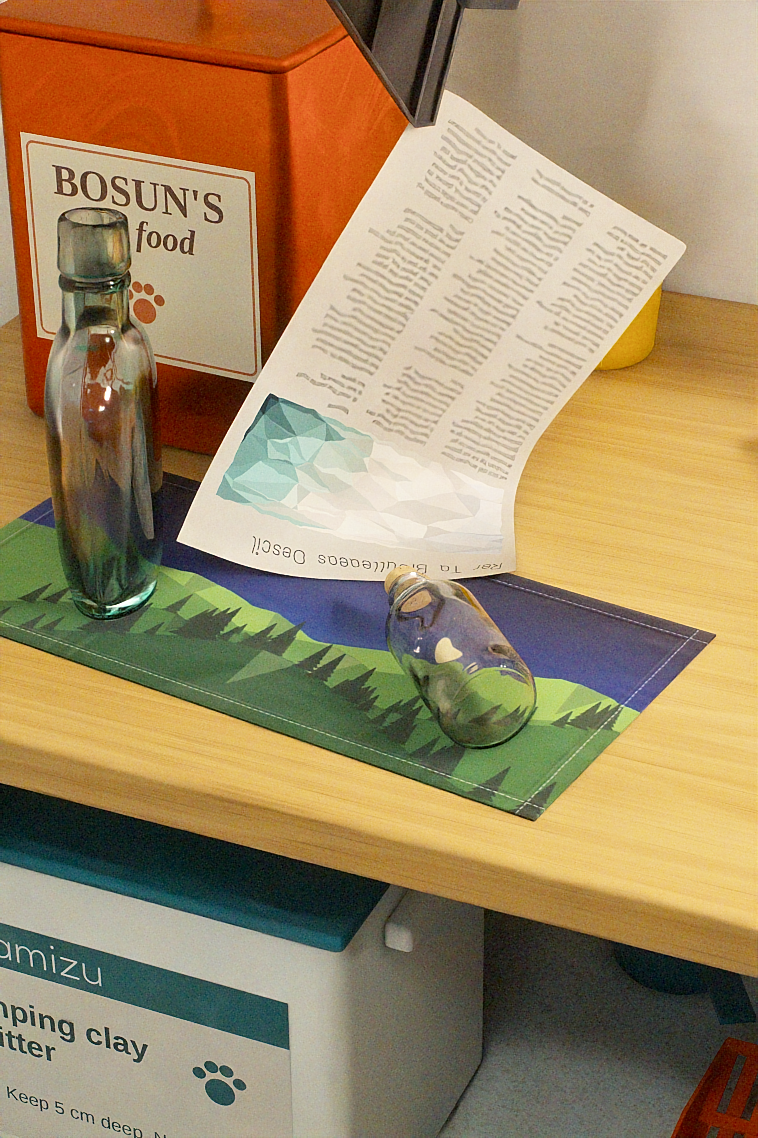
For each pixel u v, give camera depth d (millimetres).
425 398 1060
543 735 937
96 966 1116
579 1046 1300
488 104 1309
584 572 1048
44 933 1121
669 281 1314
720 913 844
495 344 1055
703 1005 1328
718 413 1180
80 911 1105
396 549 1057
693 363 1229
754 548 1064
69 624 1012
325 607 1022
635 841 879
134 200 1094
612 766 921
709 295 1308
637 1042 1303
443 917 1176
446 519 1077
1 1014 1158
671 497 1106
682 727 943
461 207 1010
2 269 1491
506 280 1038
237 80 1042
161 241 1097
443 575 1042
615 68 1271
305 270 1088
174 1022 1112
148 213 1094
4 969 1142
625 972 1353
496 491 1094
